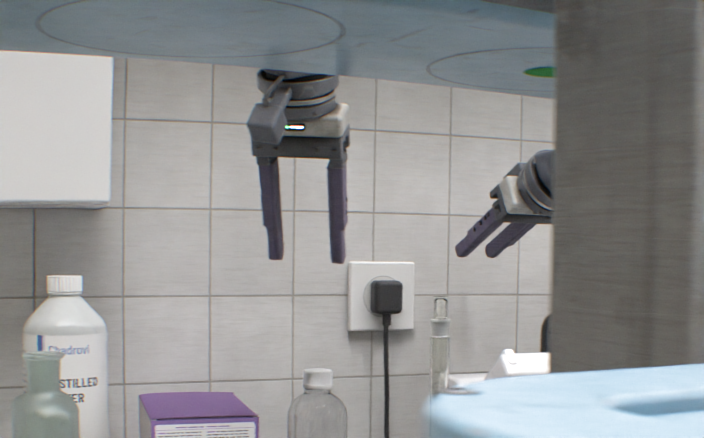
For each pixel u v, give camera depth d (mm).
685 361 251
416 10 360
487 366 1283
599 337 280
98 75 964
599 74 275
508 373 980
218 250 1139
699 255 247
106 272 1093
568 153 289
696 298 248
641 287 264
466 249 1184
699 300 248
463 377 1074
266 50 441
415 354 1244
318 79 823
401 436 1248
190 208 1122
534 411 111
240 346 1160
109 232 1090
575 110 286
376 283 1183
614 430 100
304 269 1180
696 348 249
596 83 277
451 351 1262
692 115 245
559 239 295
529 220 1115
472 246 1175
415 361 1245
